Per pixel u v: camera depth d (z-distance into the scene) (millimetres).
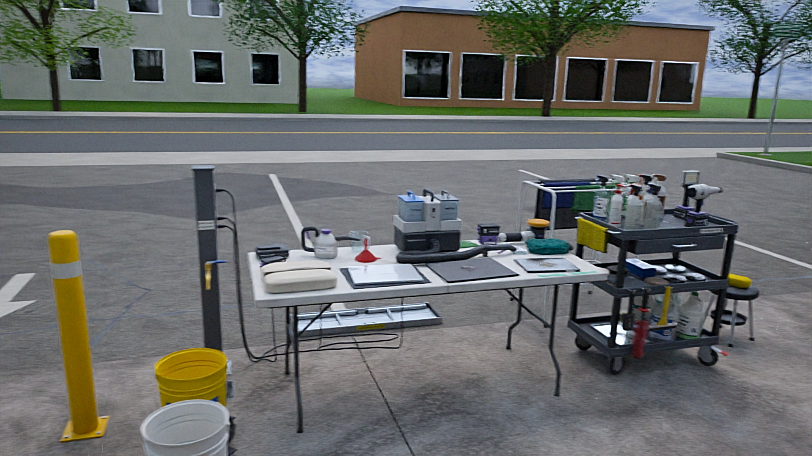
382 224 7179
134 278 5086
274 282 2747
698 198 3559
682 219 3839
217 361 2816
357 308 4581
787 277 5641
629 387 3518
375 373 3592
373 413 3168
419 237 3412
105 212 7358
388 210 7932
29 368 3528
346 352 3852
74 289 2733
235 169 10849
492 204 8507
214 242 3344
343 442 2911
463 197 8941
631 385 3542
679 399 3401
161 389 2607
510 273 3111
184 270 5326
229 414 3118
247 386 3400
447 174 11006
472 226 7214
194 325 4189
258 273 3031
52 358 3657
